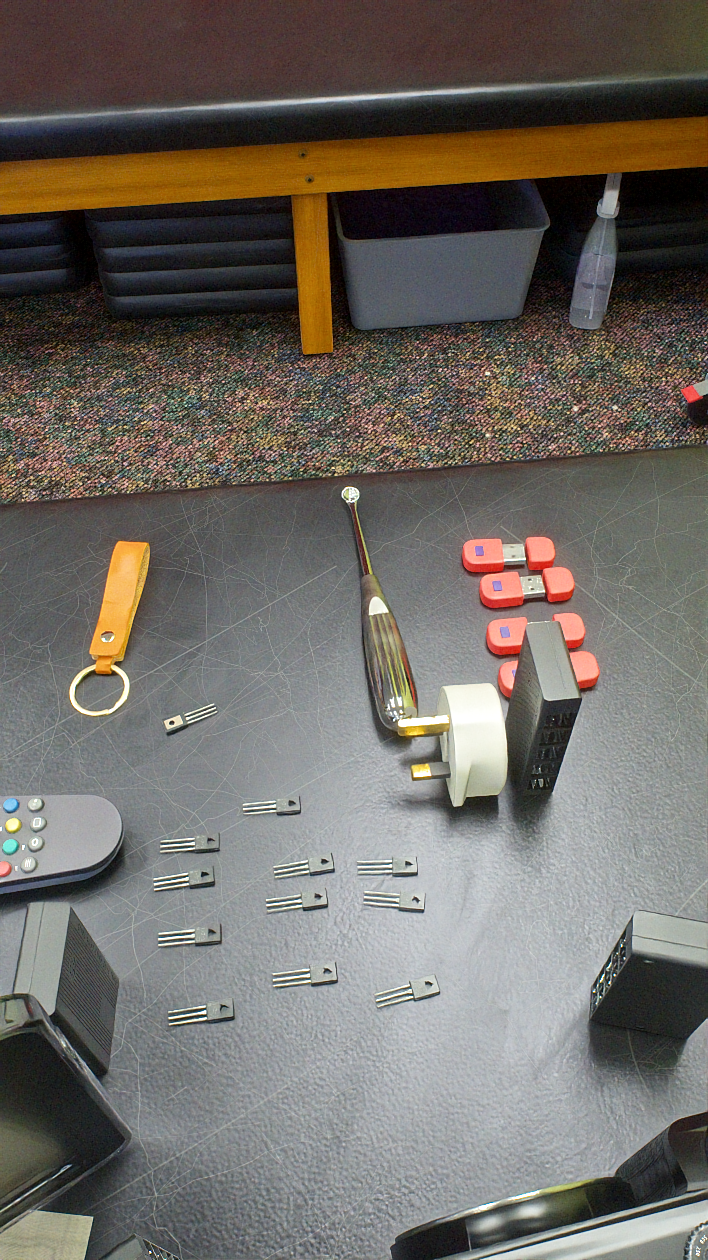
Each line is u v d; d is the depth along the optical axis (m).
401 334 1.875
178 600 0.535
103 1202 0.367
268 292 1.878
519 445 1.694
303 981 0.412
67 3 1.608
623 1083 0.390
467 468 0.599
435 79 1.446
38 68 1.476
